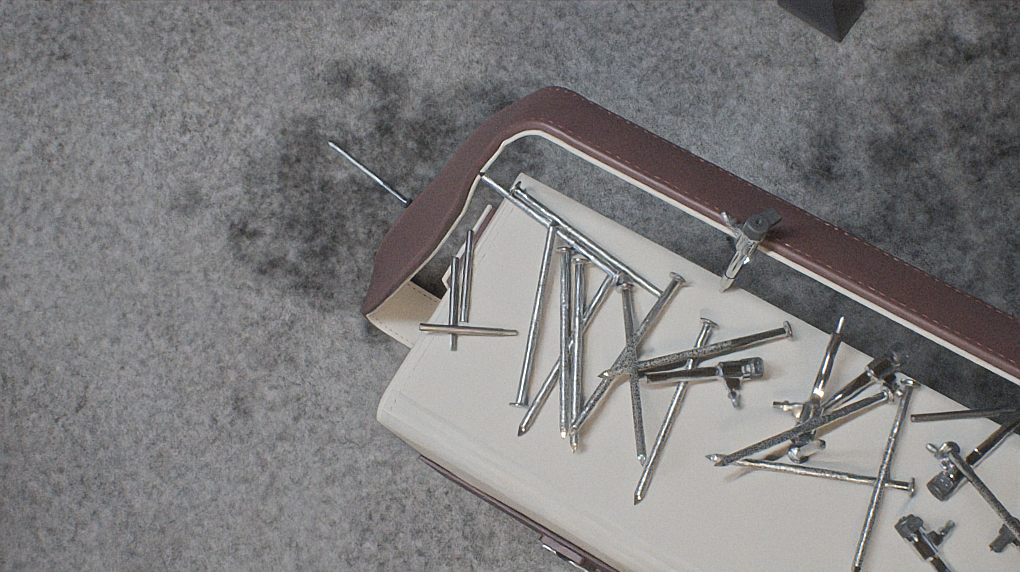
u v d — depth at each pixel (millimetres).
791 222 457
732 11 828
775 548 442
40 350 808
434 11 848
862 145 795
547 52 832
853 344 762
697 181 459
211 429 784
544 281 467
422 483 763
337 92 838
